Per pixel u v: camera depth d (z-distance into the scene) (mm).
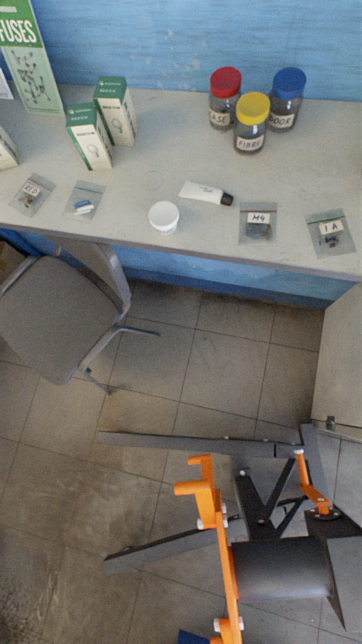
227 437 1353
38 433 1586
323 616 1274
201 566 1365
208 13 471
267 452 1300
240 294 1610
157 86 603
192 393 1540
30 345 1205
